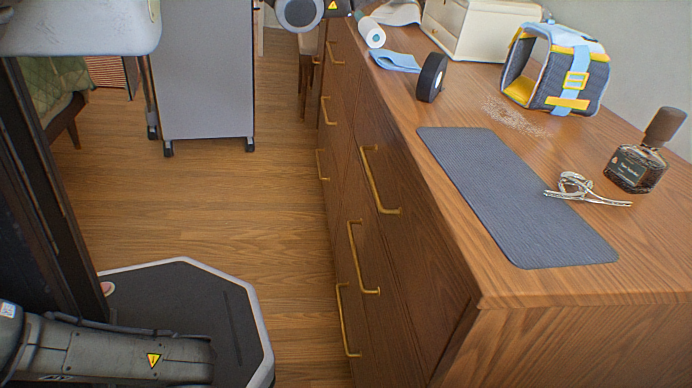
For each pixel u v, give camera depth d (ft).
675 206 1.736
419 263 1.828
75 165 5.782
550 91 2.276
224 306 3.202
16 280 1.704
